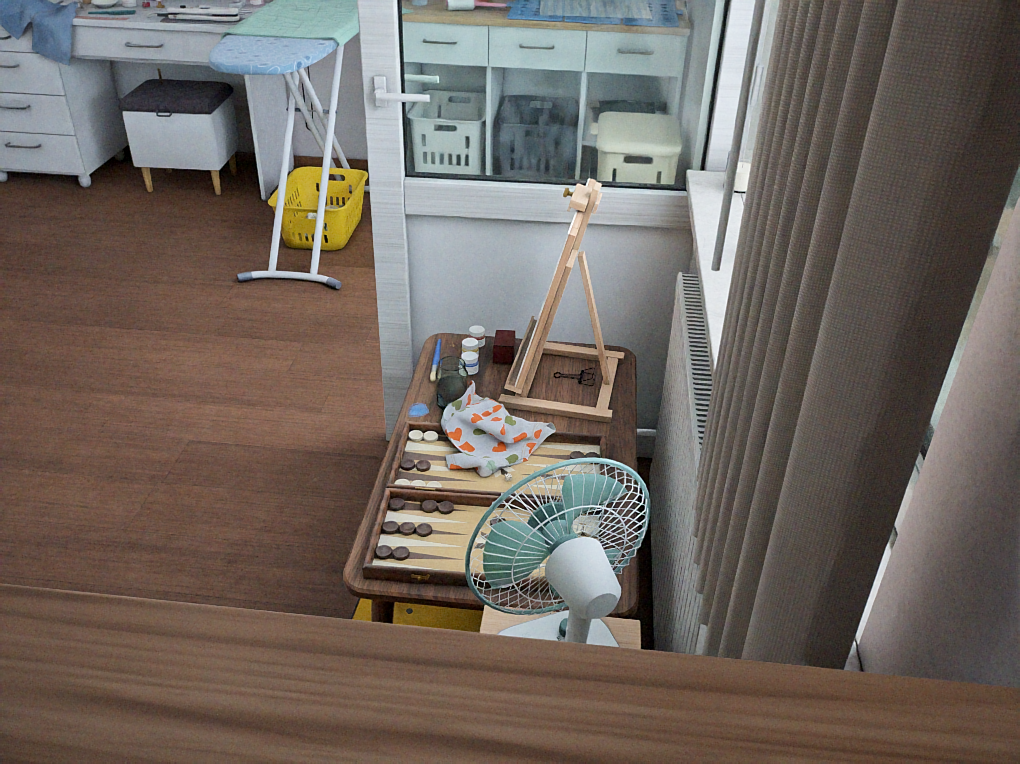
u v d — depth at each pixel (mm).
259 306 3369
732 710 203
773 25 2859
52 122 4027
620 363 2261
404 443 1946
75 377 2962
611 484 1883
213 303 3379
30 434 2711
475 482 1869
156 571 2271
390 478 1837
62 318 3265
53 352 3081
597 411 2063
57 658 210
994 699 207
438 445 1966
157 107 3955
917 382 632
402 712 201
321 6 3588
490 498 1798
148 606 224
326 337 3201
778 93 770
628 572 1680
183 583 2241
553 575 1265
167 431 2739
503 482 1871
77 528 2390
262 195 4134
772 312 740
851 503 638
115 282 3495
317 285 3513
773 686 209
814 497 650
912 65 487
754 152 900
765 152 800
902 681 211
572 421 2060
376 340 3192
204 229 3900
